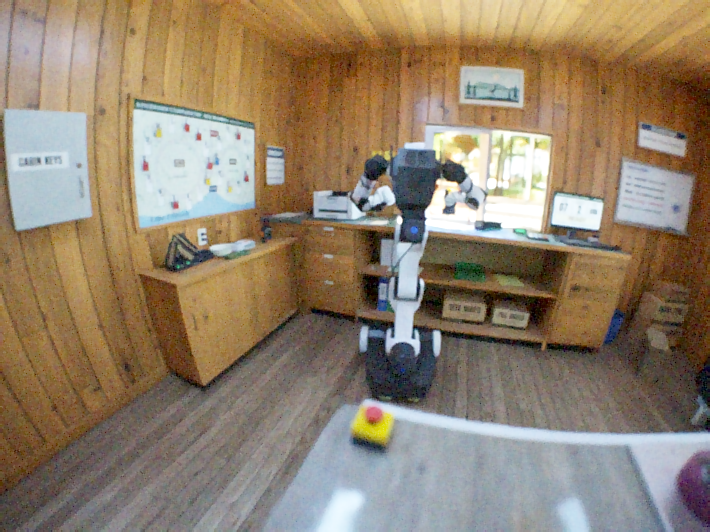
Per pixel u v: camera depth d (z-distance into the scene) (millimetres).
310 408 1434
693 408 1102
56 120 675
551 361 1859
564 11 1184
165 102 1242
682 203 1701
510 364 1858
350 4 1472
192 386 1462
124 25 846
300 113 2557
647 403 1267
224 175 1859
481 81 2012
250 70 1858
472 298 2304
